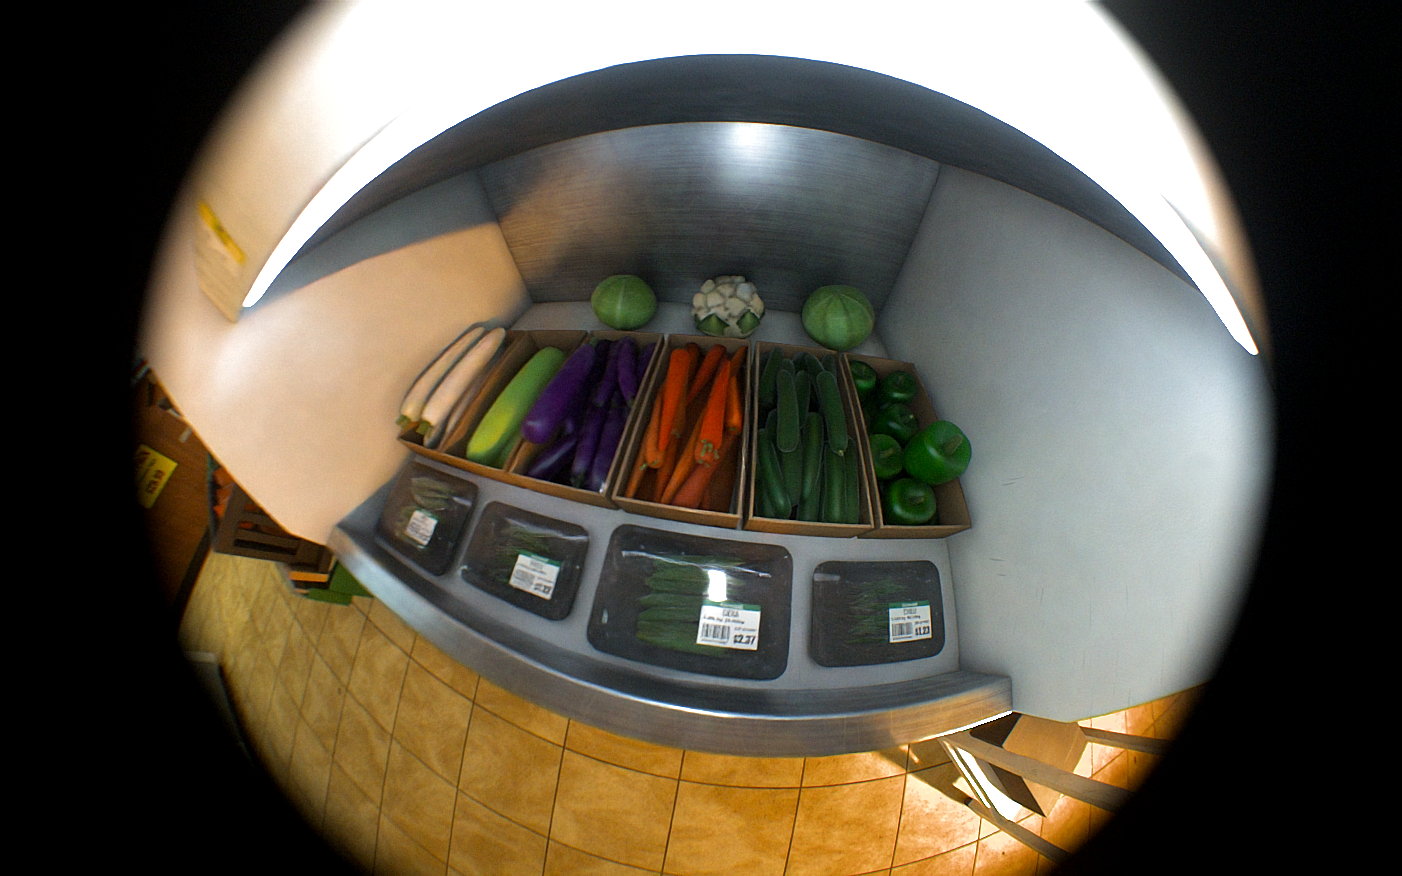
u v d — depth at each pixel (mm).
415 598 183
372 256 235
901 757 327
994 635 167
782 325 570
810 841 221
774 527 289
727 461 357
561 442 357
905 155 291
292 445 157
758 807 299
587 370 383
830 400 331
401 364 334
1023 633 135
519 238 513
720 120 289
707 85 91
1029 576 154
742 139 335
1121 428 89
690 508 297
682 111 189
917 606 229
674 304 624
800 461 314
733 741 137
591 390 412
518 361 470
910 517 272
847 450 318
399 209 250
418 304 345
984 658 165
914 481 297
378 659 397
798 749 129
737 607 239
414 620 169
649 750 399
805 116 178
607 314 493
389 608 169
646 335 465
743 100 131
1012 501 200
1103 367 106
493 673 156
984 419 259
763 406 405
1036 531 161
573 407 386
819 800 294
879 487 341
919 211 359
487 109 61
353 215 134
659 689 183
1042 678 94
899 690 172
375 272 249
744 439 330
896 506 284
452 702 393
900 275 464
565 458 357
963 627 213
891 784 285
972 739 214
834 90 76
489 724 381
